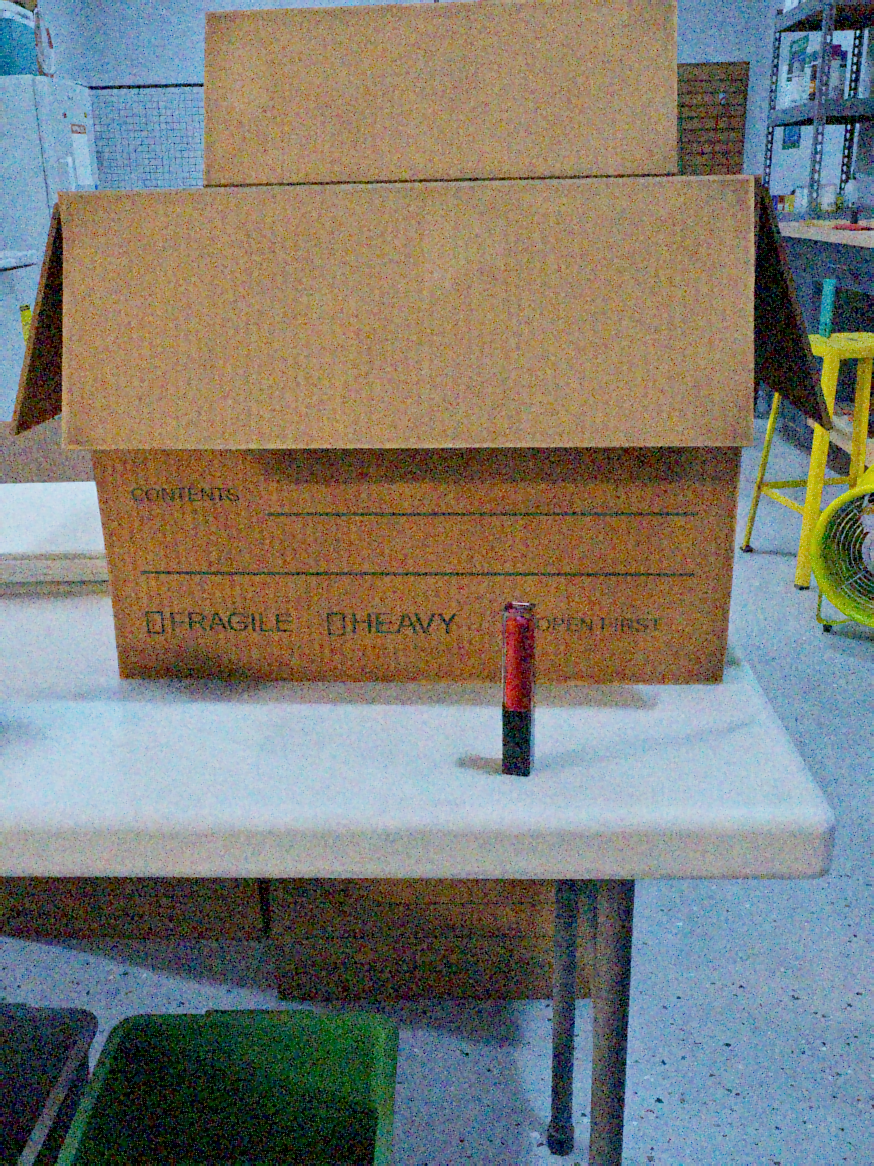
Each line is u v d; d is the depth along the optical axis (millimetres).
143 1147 1207
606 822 587
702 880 1767
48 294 694
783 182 6697
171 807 603
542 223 632
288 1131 1214
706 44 7361
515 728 615
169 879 1620
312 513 713
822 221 4147
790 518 3669
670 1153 1269
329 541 719
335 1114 1206
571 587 717
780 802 593
